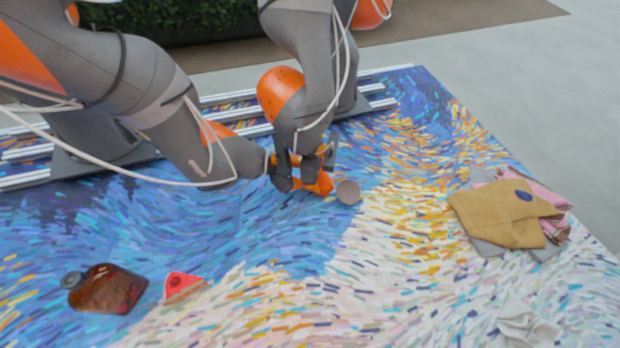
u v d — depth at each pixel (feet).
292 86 1.597
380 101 3.444
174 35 8.129
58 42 0.904
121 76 1.077
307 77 1.466
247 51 8.962
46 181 2.384
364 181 2.806
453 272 2.345
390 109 3.527
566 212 2.592
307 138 1.712
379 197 2.711
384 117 3.423
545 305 2.266
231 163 1.680
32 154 2.465
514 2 14.254
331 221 2.499
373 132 3.243
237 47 9.033
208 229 2.326
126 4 6.730
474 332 2.085
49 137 0.939
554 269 2.466
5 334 1.767
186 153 1.493
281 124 1.680
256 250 2.267
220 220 2.386
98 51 1.012
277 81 1.602
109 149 2.406
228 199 2.513
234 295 2.051
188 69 8.083
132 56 1.114
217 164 1.649
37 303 1.884
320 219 2.498
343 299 2.119
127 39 1.139
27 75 0.905
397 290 2.204
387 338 1.997
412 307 2.141
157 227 2.288
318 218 2.502
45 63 0.900
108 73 1.047
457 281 2.302
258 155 1.995
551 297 2.312
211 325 1.922
